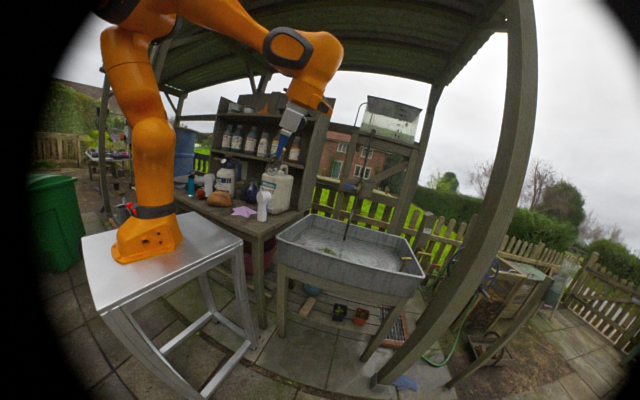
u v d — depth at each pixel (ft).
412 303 4.754
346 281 2.031
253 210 2.490
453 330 3.556
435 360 2.637
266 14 1.868
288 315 3.321
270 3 1.669
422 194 39.253
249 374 1.687
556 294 1.039
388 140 3.204
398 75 3.986
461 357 2.669
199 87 4.692
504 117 1.054
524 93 0.802
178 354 1.355
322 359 2.437
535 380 1.521
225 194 2.350
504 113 1.050
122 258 0.570
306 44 0.702
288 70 0.878
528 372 1.800
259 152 3.284
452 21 1.712
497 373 2.039
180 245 1.089
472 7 1.252
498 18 1.214
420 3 1.499
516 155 0.951
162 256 0.858
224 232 1.624
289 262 2.082
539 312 4.160
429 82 3.913
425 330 1.503
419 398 1.763
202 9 0.360
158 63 1.224
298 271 2.127
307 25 2.438
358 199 5.350
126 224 0.653
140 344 0.429
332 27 2.496
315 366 2.248
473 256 1.240
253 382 1.582
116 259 0.527
